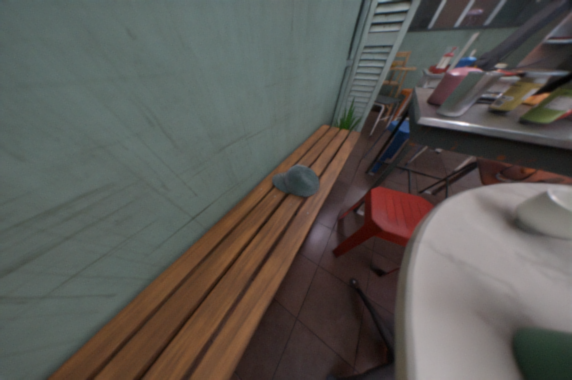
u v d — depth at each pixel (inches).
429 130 20.71
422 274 5.81
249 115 17.51
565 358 3.52
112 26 7.11
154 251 14.26
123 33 7.47
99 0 6.56
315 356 22.33
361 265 31.67
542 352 3.84
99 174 8.85
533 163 17.46
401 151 24.50
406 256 6.77
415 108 23.89
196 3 9.34
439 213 7.95
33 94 6.19
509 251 6.44
